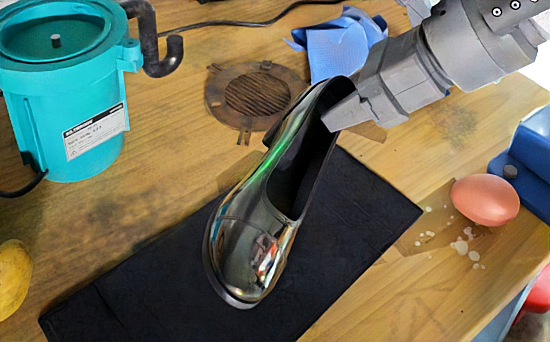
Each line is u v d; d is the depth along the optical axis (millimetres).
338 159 711
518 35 455
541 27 448
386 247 607
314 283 564
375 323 535
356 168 701
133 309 525
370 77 502
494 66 469
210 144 719
